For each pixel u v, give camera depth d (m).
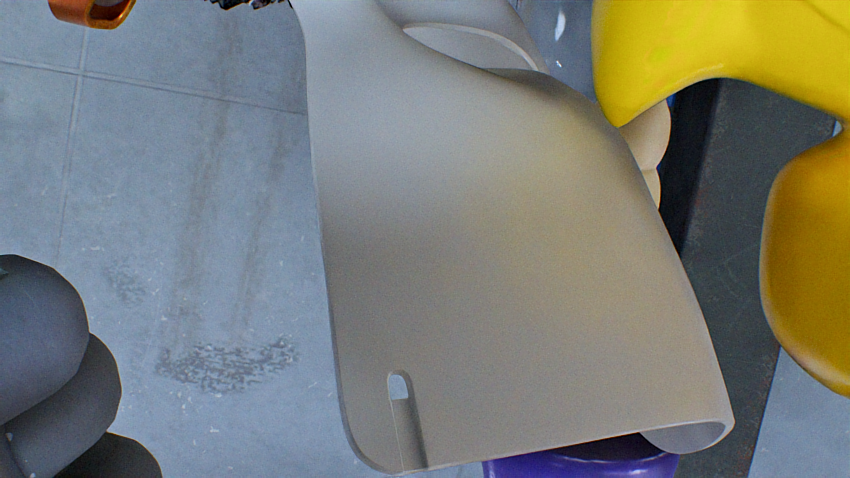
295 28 0.923
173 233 0.946
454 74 0.205
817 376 0.224
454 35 0.309
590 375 0.186
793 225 0.217
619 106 0.214
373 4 0.216
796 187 0.218
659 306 0.203
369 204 0.182
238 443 0.980
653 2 0.200
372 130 0.189
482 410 0.174
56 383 0.120
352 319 0.173
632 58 0.207
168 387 0.968
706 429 0.243
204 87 0.927
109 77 0.922
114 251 0.946
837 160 0.216
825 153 0.220
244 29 0.921
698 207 0.864
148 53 0.920
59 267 0.946
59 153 0.930
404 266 0.179
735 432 0.896
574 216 0.198
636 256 0.204
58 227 0.940
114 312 0.955
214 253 0.951
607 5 0.211
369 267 0.177
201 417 0.974
